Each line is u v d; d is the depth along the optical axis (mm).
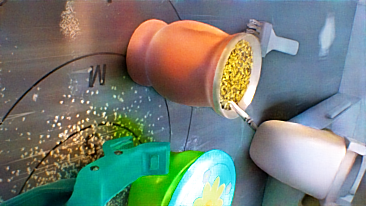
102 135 449
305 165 159
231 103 425
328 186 157
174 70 409
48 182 402
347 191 170
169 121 545
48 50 364
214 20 572
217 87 387
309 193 162
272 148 163
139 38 440
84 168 396
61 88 387
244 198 830
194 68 402
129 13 435
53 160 401
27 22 339
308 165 158
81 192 364
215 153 499
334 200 159
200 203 494
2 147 350
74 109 407
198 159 481
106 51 423
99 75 423
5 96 340
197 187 477
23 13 334
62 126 400
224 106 415
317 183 158
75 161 426
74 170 428
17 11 329
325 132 167
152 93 502
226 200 554
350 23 1153
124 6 427
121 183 418
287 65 834
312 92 1016
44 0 347
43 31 355
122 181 419
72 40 383
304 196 1169
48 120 384
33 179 386
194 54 402
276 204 895
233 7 604
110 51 427
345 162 157
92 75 415
